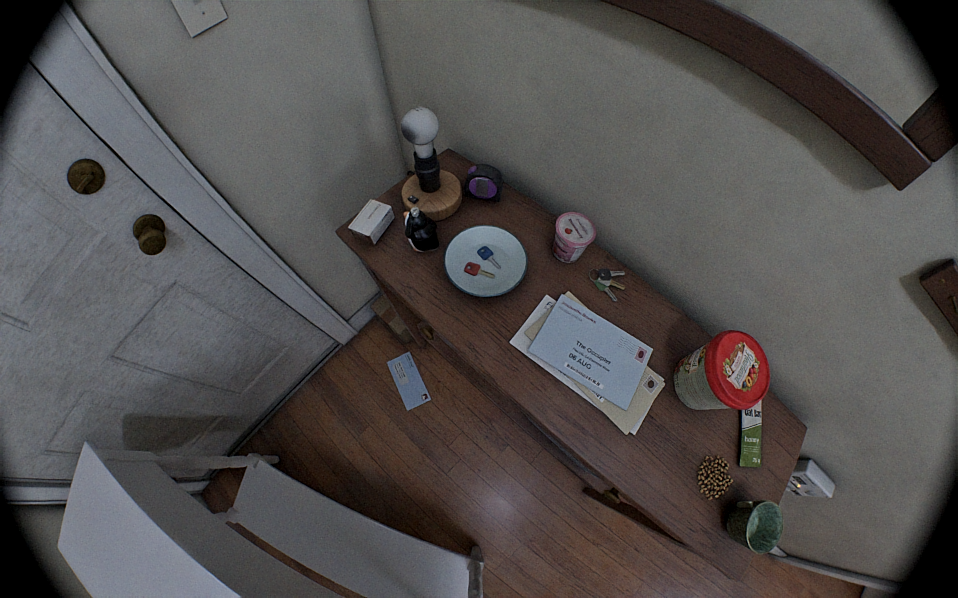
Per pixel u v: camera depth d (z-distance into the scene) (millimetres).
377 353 1280
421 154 467
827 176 206
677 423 416
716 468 379
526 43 361
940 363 163
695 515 356
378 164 827
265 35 382
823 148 194
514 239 521
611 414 421
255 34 368
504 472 1089
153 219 421
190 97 356
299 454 1100
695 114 281
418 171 498
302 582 425
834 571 532
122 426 556
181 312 589
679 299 507
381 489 1058
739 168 284
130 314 470
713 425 410
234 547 420
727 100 243
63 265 306
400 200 591
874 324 233
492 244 538
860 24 97
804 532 597
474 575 718
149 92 296
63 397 375
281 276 782
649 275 527
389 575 802
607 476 390
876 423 278
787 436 391
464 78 491
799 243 275
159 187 391
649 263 507
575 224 482
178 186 422
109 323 432
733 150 275
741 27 169
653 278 524
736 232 340
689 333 475
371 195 890
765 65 177
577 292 507
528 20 330
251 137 499
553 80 383
